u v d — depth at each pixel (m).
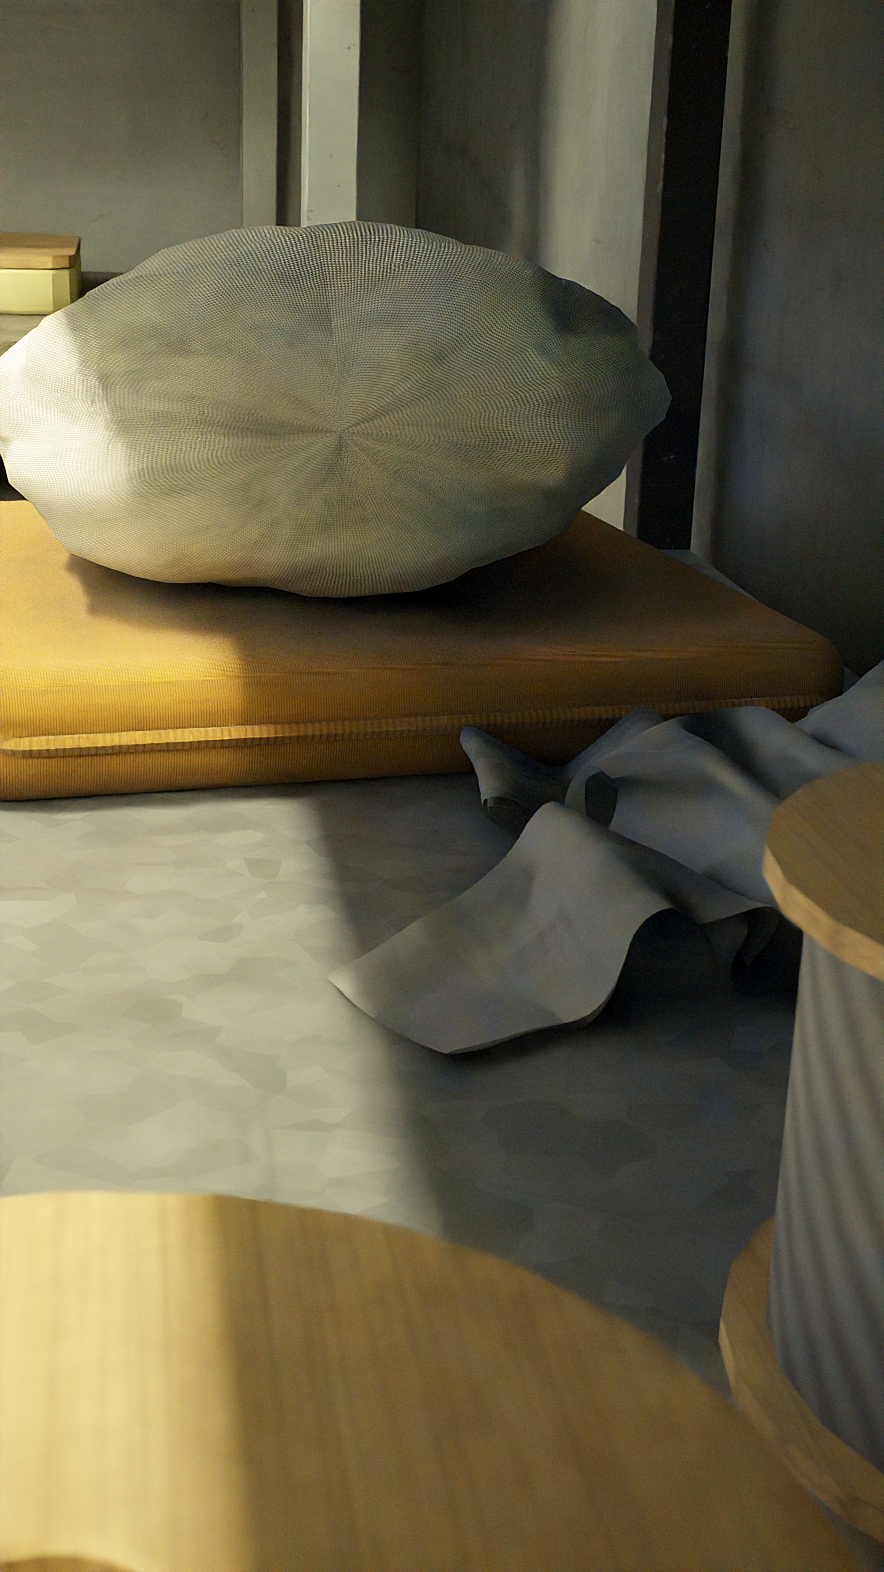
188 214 2.342
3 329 1.591
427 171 2.286
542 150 1.665
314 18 1.436
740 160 1.136
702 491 1.223
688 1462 0.193
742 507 1.144
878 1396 0.351
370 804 0.711
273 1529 0.182
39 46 2.255
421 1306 0.217
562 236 1.596
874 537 0.944
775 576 1.088
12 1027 0.526
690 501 1.170
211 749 0.701
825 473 1.008
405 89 2.337
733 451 1.159
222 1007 0.543
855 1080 0.345
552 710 0.735
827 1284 0.360
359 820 0.694
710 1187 0.459
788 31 1.051
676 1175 0.464
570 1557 0.180
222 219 2.350
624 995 0.560
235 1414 0.198
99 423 0.703
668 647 0.754
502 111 1.835
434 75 2.223
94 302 0.717
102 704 0.685
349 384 0.698
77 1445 0.192
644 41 1.338
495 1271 0.224
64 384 0.706
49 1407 0.198
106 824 0.680
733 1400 0.382
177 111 2.303
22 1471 0.188
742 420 1.141
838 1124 0.352
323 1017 0.539
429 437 0.707
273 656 0.713
